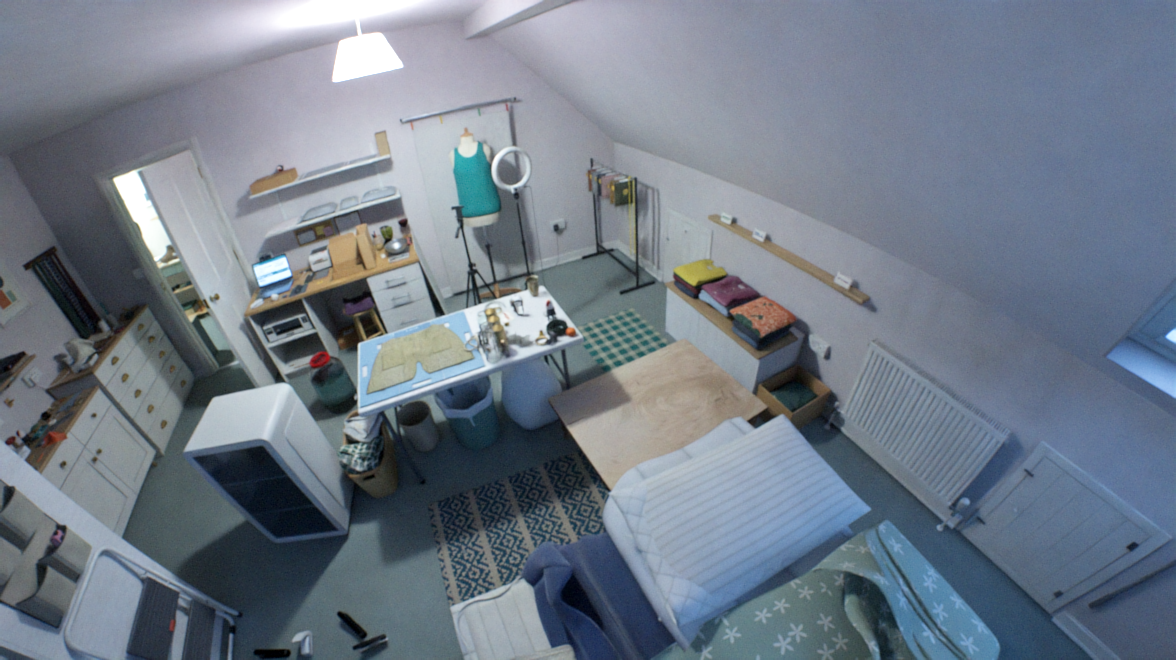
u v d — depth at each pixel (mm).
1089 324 905
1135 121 416
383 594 1721
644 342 3279
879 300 1936
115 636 890
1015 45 513
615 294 3886
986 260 1168
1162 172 428
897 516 1851
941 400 1640
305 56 2461
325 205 2977
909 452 1870
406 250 3185
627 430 2141
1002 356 1377
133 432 2106
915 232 1434
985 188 904
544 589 1206
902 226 1481
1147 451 865
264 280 2915
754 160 2069
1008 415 1388
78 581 848
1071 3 373
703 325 2842
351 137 2938
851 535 1091
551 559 1195
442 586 1776
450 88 3105
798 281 2449
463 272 3932
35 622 641
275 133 2628
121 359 2171
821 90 1129
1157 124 385
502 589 1239
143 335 2489
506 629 1115
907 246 1588
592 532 2014
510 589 1229
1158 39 303
